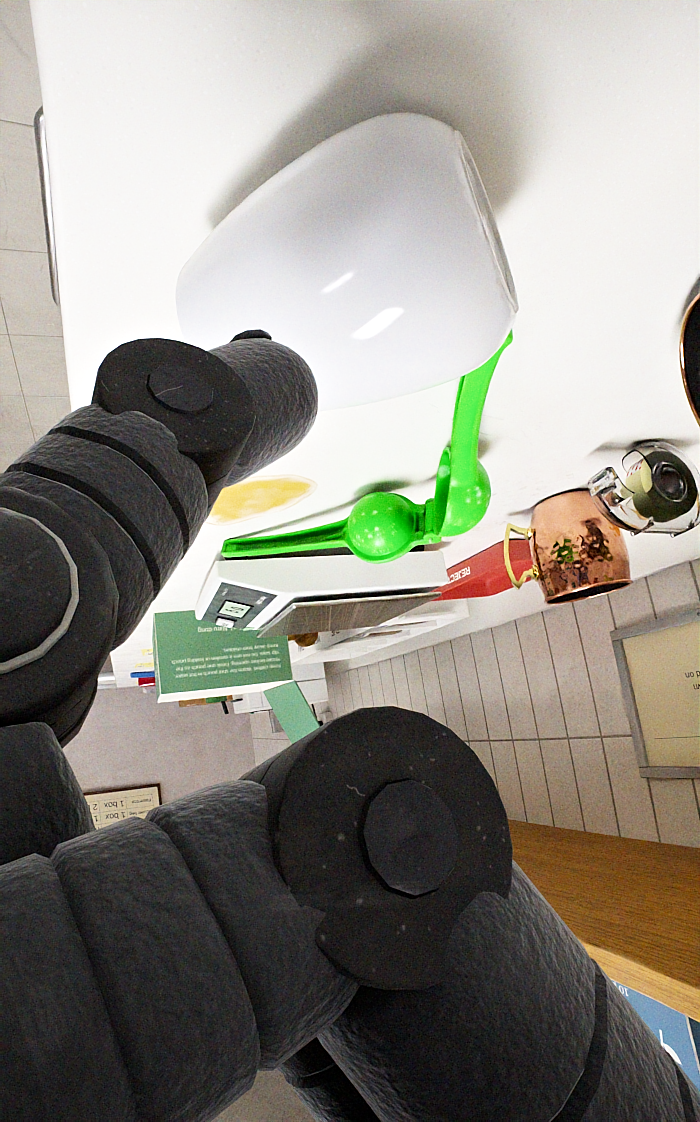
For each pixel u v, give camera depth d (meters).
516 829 0.841
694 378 0.262
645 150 0.162
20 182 0.932
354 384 0.150
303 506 0.448
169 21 0.112
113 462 0.064
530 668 0.872
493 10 0.119
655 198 0.182
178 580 0.610
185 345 0.084
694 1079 0.362
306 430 0.102
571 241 0.201
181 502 0.072
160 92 0.127
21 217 1.004
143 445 0.068
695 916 0.430
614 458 0.441
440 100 0.140
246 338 0.102
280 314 0.136
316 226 0.122
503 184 0.172
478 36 0.125
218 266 0.141
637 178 0.173
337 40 0.122
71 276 0.182
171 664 0.742
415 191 0.114
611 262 0.214
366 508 0.407
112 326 0.212
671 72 0.138
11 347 1.371
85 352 0.224
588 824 0.752
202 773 2.596
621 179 0.173
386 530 0.401
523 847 0.740
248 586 0.520
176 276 0.193
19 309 1.246
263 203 0.132
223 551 0.492
